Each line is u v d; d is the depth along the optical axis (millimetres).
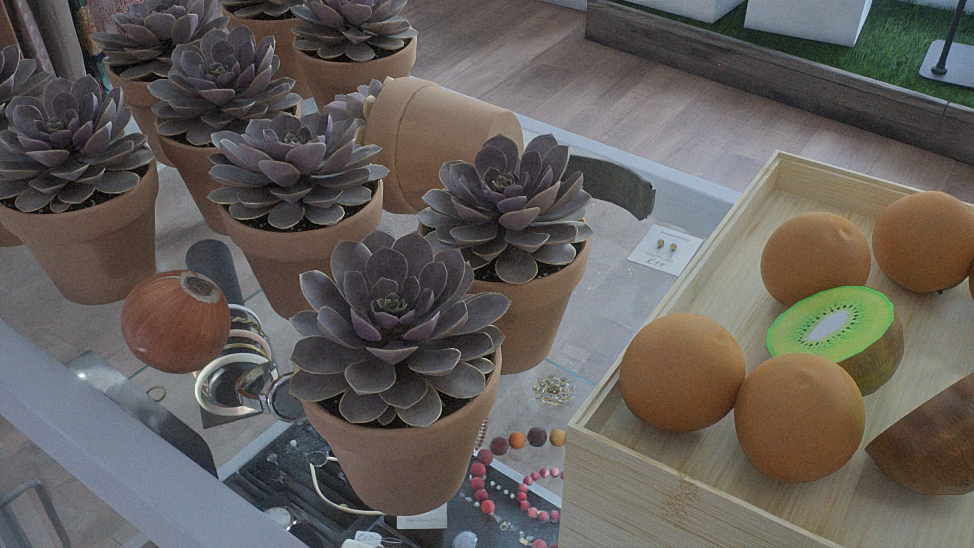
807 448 329
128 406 824
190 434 797
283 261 570
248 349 818
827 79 2639
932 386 402
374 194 589
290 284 593
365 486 481
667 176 776
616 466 352
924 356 417
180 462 531
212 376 794
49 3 1788
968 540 339
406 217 2302
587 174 739
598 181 739
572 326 1969
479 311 460
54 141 580
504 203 507
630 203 729
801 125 2667
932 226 424
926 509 350
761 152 2546
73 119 583
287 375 539
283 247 560
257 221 573
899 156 2524
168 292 554
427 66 2996
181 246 2209
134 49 722
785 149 2558
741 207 480
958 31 2840
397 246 468
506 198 525
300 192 542
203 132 649
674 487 339
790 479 341
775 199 521
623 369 367
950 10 2978
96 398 573
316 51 774
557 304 548
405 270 463
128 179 597
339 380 450
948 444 322
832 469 338
